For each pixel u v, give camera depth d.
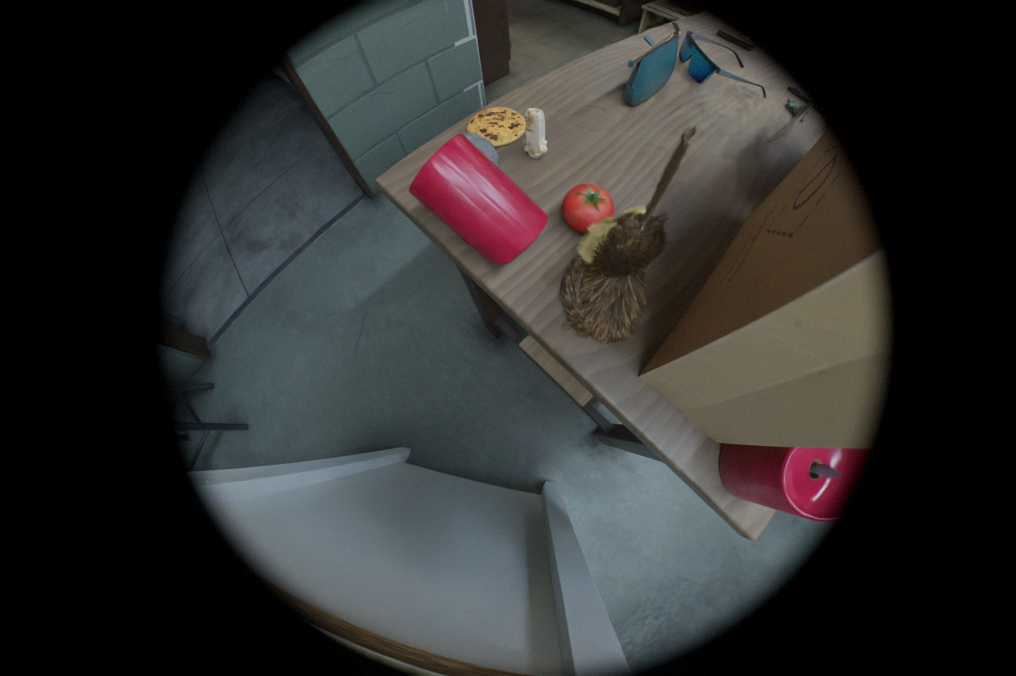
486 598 0.287
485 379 1.075
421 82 1.045
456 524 0.501
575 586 0.302
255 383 1.084
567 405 1.042
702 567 0.858
